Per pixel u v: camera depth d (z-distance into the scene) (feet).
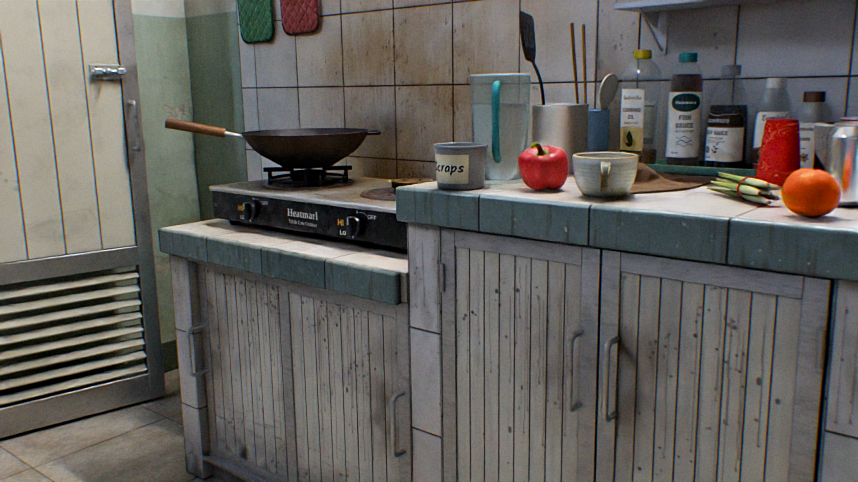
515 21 5.951
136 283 8.669
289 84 7.760
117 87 7.564
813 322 3.180
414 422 4.798
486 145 4.316
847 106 4.593
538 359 4.112
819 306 3.156
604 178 3.734
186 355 6.416
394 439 4.803
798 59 4.721
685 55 4.854
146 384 8.157
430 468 4.771
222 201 6.291
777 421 3.352
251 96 8.179
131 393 8.073
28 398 7.475
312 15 7.306
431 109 6.626
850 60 4.549
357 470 5.263
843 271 3.027
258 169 8.304
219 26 8.379
